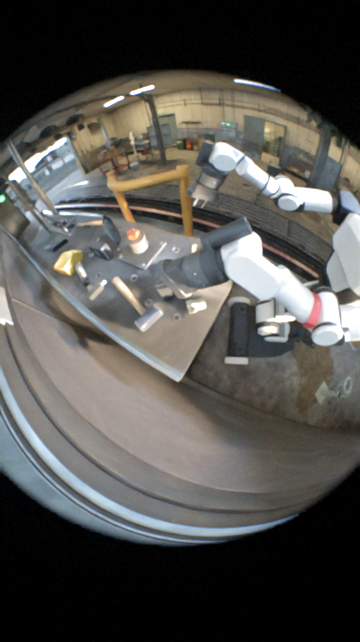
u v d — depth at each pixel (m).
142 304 0.555
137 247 0.573
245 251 0.208
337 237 0.253
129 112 2.161
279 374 1.146
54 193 4.589
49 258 0.767
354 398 0.726
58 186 5.281
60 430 0.122
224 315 1.419
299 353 1.178
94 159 4.236
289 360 1.175
